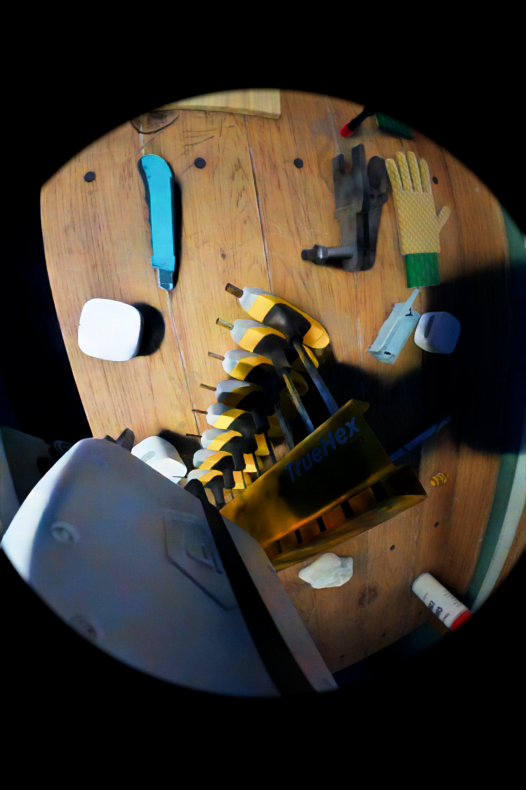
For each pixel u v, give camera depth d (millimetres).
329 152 348
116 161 276
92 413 332
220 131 302
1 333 952
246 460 376
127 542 55
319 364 414
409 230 400
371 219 353
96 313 272
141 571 50
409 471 192
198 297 342
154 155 268
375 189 342
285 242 359
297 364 365
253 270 355
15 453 77
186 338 348
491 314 432
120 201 290
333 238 378
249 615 52
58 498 52
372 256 373
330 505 206
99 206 284
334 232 376
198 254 331
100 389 329
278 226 352
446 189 419
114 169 278
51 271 284
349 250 355
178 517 83
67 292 295
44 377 1044
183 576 58
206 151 304
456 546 603
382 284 418
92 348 278
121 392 338
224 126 301
